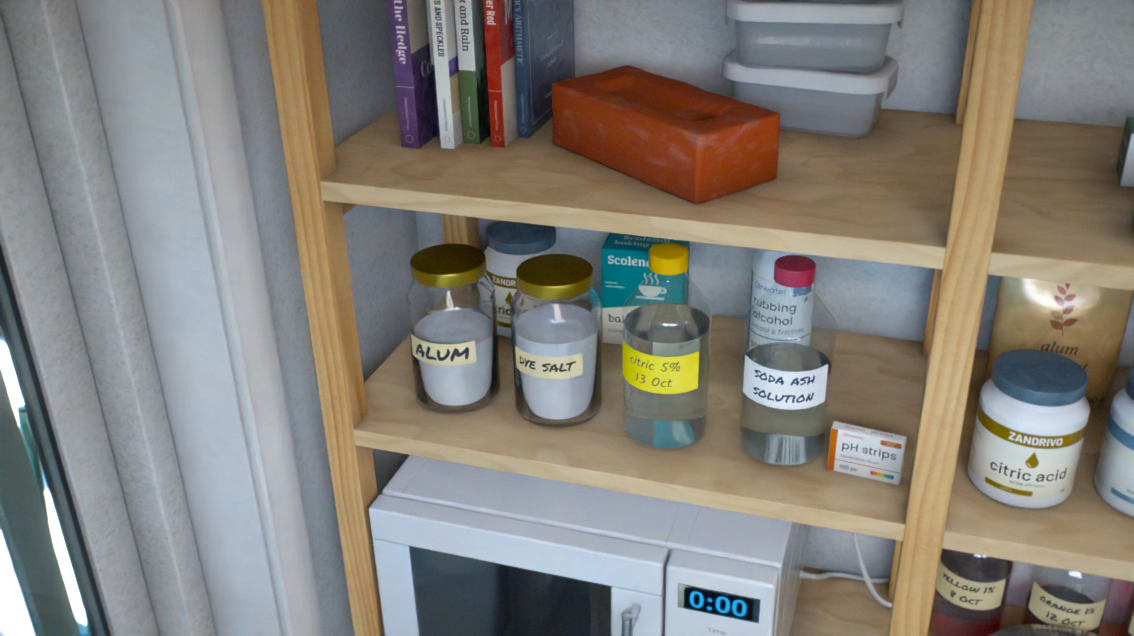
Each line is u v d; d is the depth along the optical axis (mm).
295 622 1293
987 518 1038
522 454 1140
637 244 1291
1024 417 1010
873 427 1174
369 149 1132
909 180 1034
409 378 1276
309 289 1116
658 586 1155
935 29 1187
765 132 1007
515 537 1185
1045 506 1045
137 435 1146
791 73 1120
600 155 1077
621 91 1105
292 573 1269
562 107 1102
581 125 1086
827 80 1108
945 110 1222
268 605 1268
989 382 1060
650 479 1099
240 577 1260
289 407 1240
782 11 1080
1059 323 1150
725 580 1125
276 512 1221
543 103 1181
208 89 1010
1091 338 1151
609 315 1322
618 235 1315
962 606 1361
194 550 1251
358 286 1359
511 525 1200
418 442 1165
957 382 951
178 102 994
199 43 990
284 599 1265
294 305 1223
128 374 1110
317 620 1333
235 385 1133
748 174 1012
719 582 1129
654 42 1285
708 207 984
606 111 1049
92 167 1022
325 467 1337
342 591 1422
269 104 1127
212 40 1002
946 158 1084
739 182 1008
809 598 1479
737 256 1374
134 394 1121
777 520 1198
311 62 1013
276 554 1235
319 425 1310
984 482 1061
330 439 1199
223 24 1013
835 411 1202
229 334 1107
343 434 1190
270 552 1234
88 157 1015
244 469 1180
